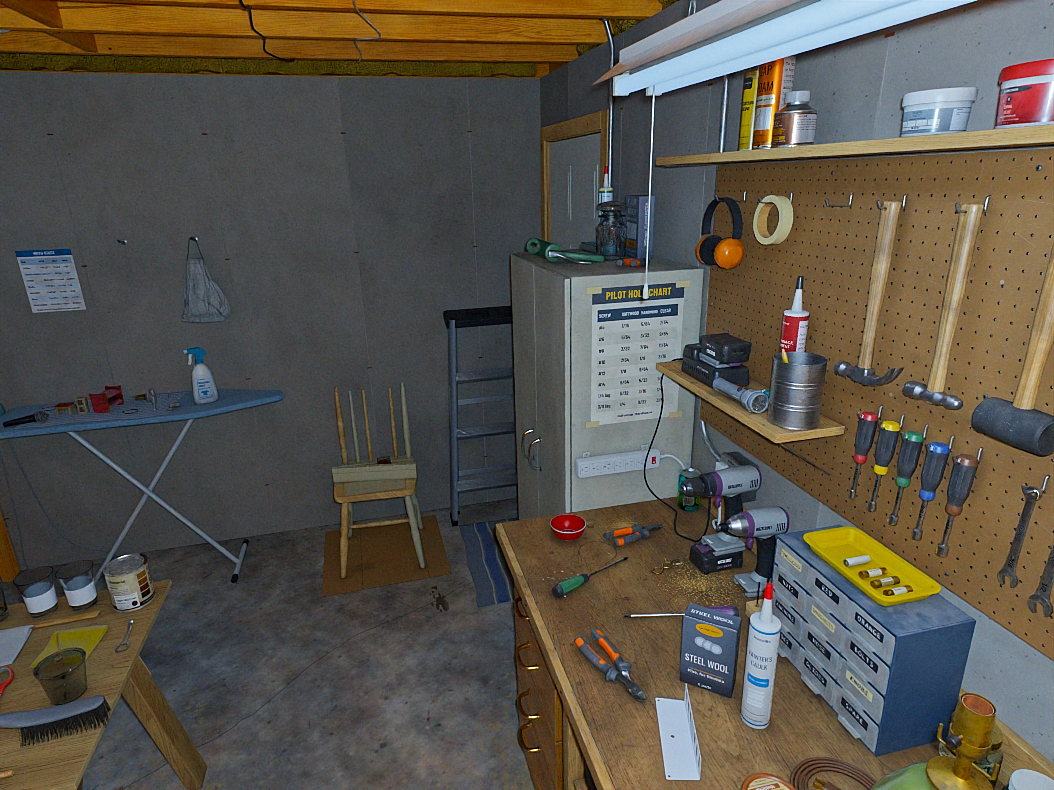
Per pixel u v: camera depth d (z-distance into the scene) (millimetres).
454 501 3533
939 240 1050
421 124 3096
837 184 1255
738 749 1117
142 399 3013
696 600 1501
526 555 1696
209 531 3472
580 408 1854
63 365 3051
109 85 2759
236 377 3256
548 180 3216
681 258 1945
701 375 1583
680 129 1874
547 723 1634
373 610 2896
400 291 3318
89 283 2970
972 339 1011
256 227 3063
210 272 3076
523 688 1921
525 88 3159
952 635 1047
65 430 2732
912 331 1118
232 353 3215
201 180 2948
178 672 2573
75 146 2797
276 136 2965
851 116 1238
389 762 2146
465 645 2662
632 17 2029
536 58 2741
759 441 1599
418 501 3717
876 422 1191
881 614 1068
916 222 1089
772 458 1553
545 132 3111
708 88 1709
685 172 1870
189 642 2737
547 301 1910
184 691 2476
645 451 1934
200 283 3007
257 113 2919
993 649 1063
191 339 3149
